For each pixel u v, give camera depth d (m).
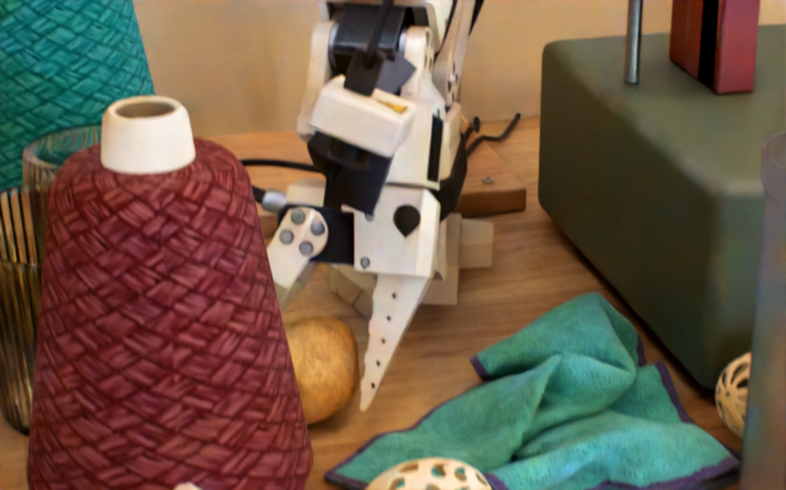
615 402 0.693
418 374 0.745
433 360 0.758
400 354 0.764
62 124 0.865
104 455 0.574
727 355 0.701
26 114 0.865
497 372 0.708
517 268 0.857
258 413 0.587
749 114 0.754
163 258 0.554
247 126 1.051
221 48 1.026
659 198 0.732
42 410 0.591
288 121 1.056
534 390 0.663
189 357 0.565
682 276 0.714
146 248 0.553
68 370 0.573
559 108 0.857
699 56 0.797
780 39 0.874
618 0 1.080
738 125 0.740
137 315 0.558
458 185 0.767
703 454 0.641
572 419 0.675
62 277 0.568
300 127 0.681
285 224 0.677
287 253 0.677
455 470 0.644
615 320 0.746
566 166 0.856
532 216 0.926
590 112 0.810
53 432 0.586
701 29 0.791
